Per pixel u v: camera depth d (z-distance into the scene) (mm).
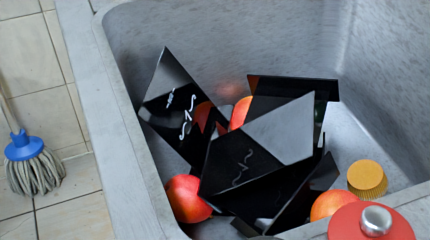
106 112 548
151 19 745
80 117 1631
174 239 425
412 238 410
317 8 845
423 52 698
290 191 715
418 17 689
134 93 811
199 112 821
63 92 1546
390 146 835
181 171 842
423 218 433
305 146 663
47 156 1556
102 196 1603
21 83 1472
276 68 897
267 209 709
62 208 1574
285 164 667
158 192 462
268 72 896
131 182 474
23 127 1576
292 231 426
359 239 407
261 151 723
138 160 492
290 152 676
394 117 803
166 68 755
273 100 829
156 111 727
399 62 755
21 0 1314
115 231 436
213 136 801
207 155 769
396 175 818
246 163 729
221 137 818
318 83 808
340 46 891
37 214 1561
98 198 1598
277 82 836
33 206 1587
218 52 828
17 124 1461
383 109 827
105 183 475
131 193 465
